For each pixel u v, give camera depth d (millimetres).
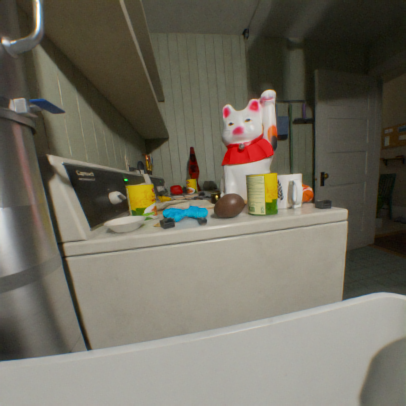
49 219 238
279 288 389
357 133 1781
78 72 580
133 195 432
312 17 1407
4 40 174
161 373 153
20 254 193
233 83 1620
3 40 174
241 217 399
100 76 627
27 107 191
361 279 1446
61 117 477
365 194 1921
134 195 431
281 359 170
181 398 158
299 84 1712
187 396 159
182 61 1527
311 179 1889
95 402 147
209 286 362
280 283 388
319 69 1566
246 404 169
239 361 163
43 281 213
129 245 325
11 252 186
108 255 322
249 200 403
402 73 2636
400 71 2577
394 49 1540
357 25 1499
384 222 2863
